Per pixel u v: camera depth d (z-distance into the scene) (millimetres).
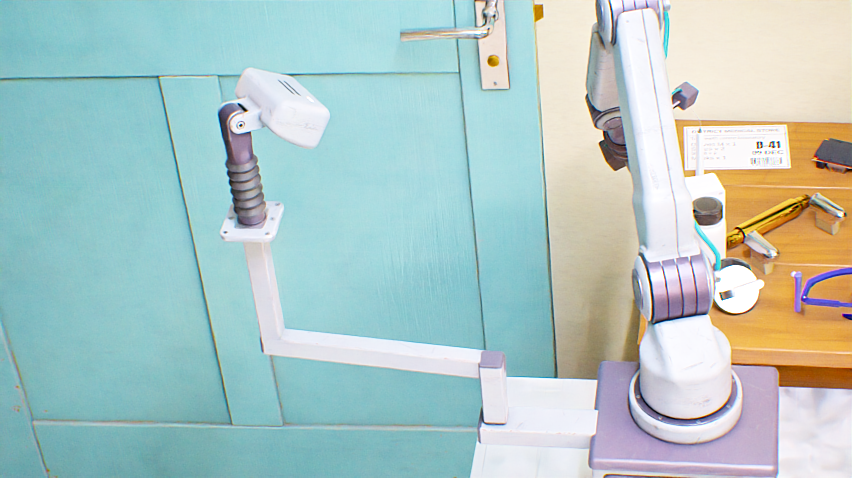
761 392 2076
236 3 2619
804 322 2380
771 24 2644
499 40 2598
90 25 2670
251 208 1970
